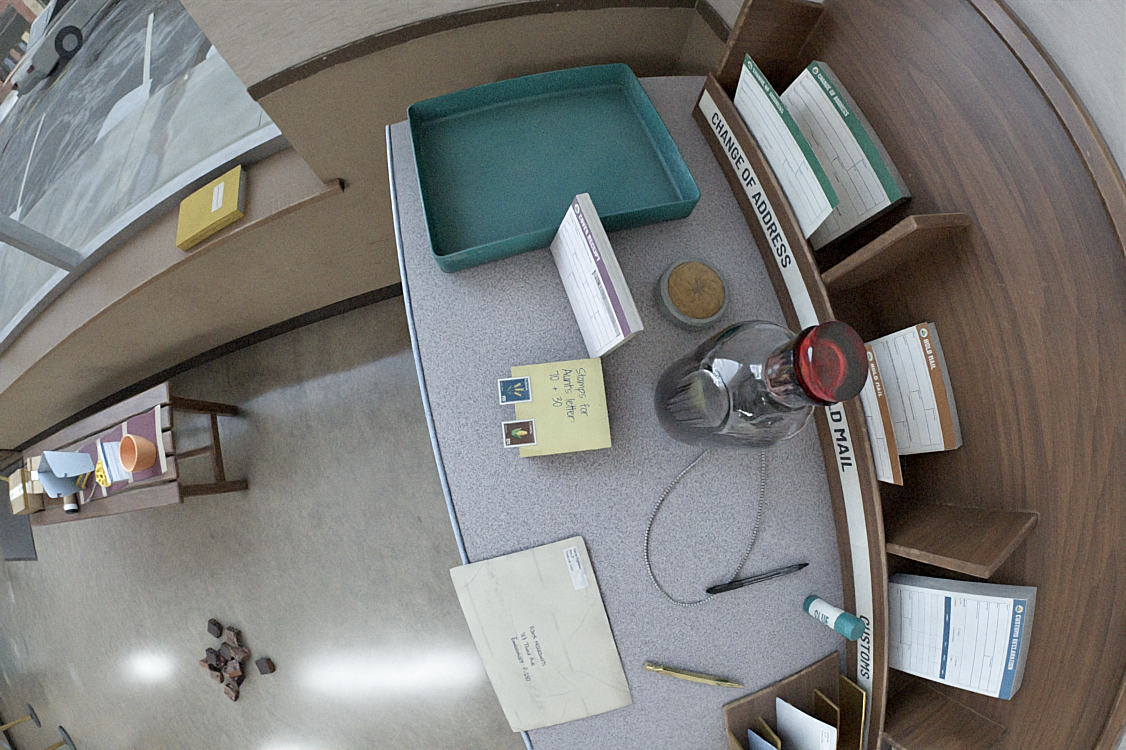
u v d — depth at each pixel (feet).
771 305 1.434
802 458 1.339
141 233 2.449
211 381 4.545
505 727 3.860
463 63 1.854
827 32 0.950
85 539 4.027
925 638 0.914
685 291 1.335
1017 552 0.657
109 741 3.075
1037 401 0.611
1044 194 0.451
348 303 4.480
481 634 1.224
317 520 4.279
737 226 1.487
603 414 1.281
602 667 1.206
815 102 1.120
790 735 1.032
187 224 2.315
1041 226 0.494
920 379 1.057
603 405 1.285
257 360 4.594
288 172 2.490
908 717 0.867
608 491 1.324
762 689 1.175
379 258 3.766
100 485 2.842
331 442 4.436
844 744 1.024
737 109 1.282
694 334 1.412
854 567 1.166
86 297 2.358
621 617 1.251
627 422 1.362
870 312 1.325
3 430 3.043
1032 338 0.608
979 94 0.523
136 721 3.373
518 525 1.305
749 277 1.451
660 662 1.218
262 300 3.698
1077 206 0.357
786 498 1.315
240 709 3.716
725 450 1.346
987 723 0.542
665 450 1.346
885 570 0.998
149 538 4.129
